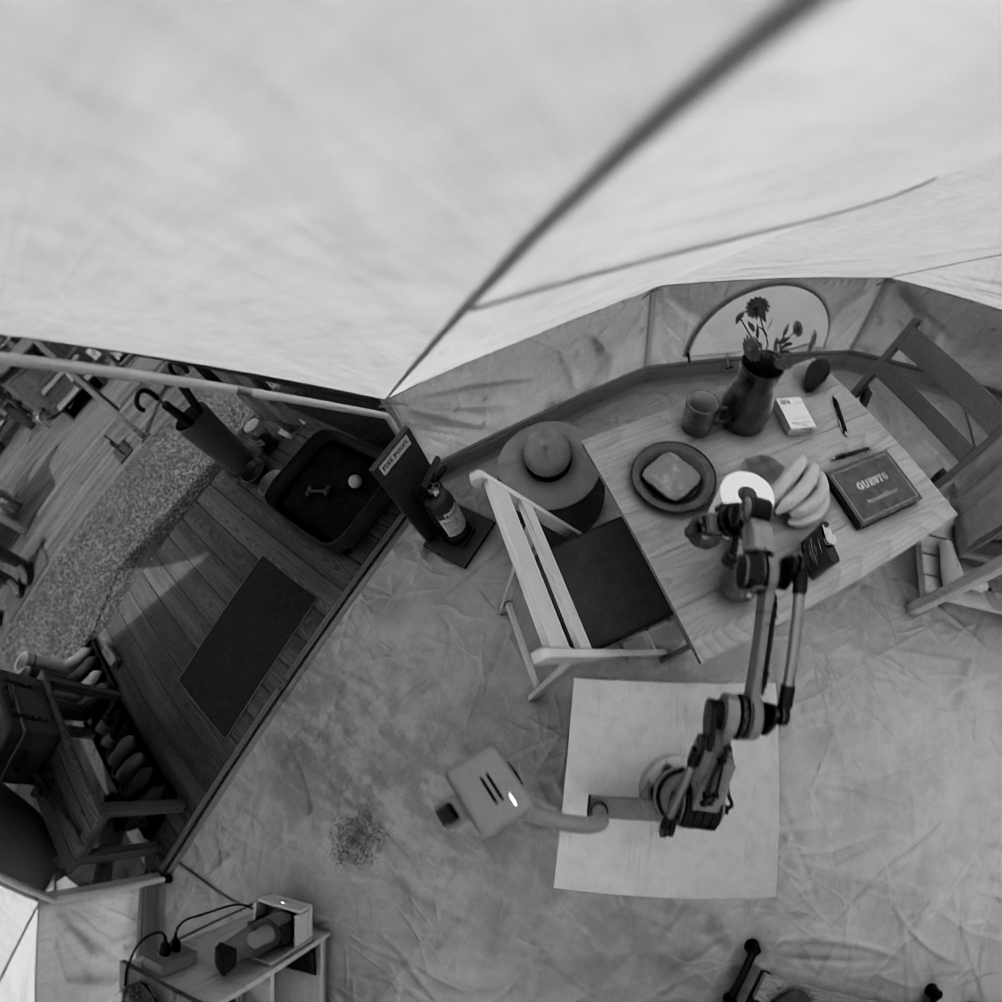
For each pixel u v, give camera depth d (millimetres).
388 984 934
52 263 183
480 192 153
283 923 914
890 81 76
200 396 2889
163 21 55
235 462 2214
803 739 1110
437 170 138
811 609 1313
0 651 2042
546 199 156
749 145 127
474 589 1638
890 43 57
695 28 62
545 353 1608
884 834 877
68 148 90
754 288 1485
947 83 73
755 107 95
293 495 1994
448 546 1733
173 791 1377
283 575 1847
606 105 95
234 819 1301
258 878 1170
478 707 1403
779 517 829
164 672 1705
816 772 1046
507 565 1663
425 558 1751
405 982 935
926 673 1082
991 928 582
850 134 122
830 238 754
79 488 2746
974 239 593
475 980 918
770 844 601
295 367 749
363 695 1498
